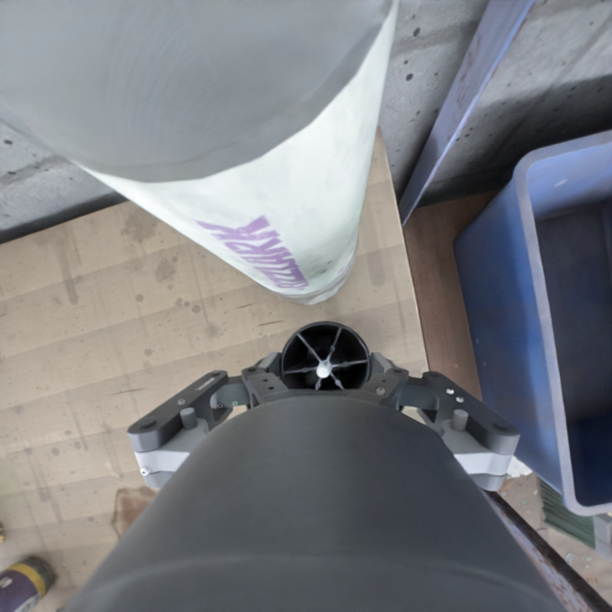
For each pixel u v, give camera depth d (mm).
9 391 267
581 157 223
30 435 272
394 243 221
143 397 256
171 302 241
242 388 123
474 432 81
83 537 284
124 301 245
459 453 75
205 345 244
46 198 226
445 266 389
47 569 291
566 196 308
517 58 190
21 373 263
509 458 74
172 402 91
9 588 256
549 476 277
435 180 351
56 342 255
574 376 389
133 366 252
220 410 122
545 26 169
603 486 267
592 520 812
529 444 302
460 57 181
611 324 376
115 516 276
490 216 273
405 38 161
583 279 371
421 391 121
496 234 271
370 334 232
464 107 177
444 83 201
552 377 235
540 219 364
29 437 272
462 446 78
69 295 248
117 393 257
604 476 280
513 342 289
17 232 261
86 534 283
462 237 344
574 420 396
